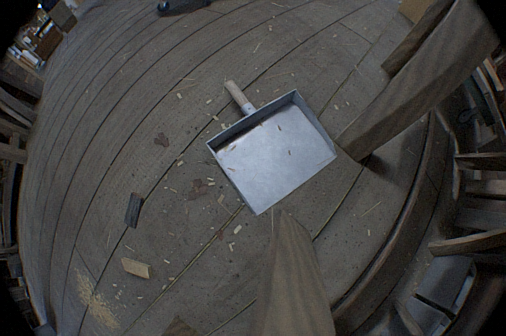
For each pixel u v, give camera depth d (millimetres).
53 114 475
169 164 407
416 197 355
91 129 435
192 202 391
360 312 323
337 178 397
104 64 502
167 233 377
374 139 315
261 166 401
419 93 173
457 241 224
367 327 306
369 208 381
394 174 396
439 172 394
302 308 113
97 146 422
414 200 352
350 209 383
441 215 365
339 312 301
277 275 143
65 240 355
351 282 346
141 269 338
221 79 449
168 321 324
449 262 247
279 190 392
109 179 401
